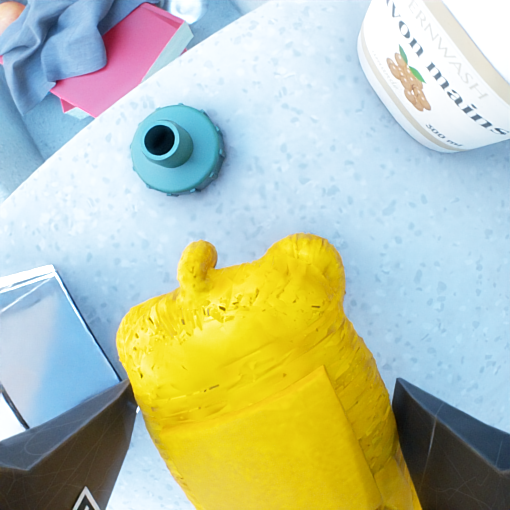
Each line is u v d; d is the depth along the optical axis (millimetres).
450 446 81
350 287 178
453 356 178
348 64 168
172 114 158
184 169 160
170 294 111
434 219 173
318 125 172
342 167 173
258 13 168
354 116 170
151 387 98
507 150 167
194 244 122
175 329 96
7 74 372
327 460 88
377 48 135
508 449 69
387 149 171
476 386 179
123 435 106
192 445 89
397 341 179
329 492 88
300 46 168
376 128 170
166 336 97
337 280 117
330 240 176
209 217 178
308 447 87
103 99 388
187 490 103
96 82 386
